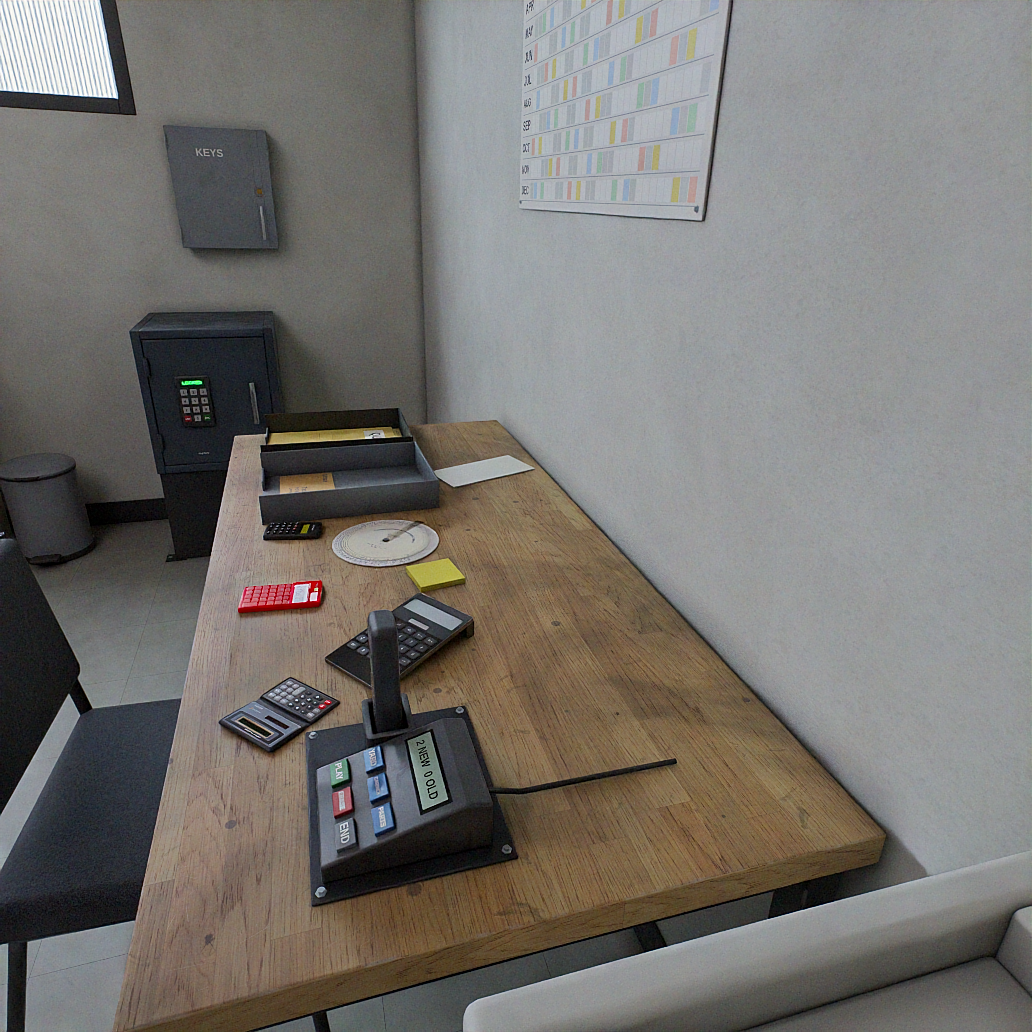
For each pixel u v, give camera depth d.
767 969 0.421
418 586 1.148
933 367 0.637
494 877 0.667
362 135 2.797
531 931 0.631
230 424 2.668
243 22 2.562
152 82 2.558
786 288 0.814
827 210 0.743
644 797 0.759
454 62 2.176
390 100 2.777
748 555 0.935
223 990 0.571
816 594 0.814
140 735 1.230
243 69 2.614
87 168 2.604
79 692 1.269
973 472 0.609
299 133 2.737
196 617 2.446
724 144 0.902
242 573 1.186
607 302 1.280
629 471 1.258
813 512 0.805
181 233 2.669
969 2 0.578
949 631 0.648
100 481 3.035
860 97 0.689
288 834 0.708
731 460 0.951
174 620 2.427
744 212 0.876
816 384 0.781
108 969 1.350
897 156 0.654
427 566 1.199
